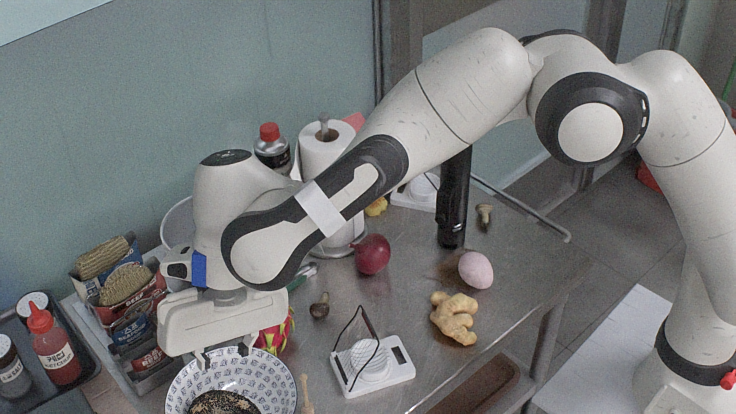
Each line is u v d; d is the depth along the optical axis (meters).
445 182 1.305
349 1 4.209
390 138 0.789
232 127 3.308
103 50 4.017
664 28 2.659
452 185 1.297
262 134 1.413
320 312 1.296
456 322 1.237
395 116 0.799
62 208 2.969
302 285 1.378
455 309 1.263
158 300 1.333
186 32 4.084
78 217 2.916
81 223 2.885
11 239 2.847
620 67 0.778
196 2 4.386
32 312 1.139
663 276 2.405
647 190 2.748
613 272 2.443
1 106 3.659
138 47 4.000
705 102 0.750
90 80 3.768
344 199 0.804
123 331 1.231
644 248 2.515
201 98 3.523
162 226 1.393
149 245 2.524
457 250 1.413
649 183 2.745
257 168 0.927
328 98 3.424
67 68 3.898
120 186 3.047
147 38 4.075
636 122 0.718
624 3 2.280
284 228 0.824
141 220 2.868
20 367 1.197
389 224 1.486
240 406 1.124
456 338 1.227
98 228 2.853
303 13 4.136
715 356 0.949
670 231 2.566
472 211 1.494
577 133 0.714
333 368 1.215
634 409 1.079
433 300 1.298
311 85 3.526
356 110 3.328
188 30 4.101
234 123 3.331
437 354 1.229
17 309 1.232
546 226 2.647
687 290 0.951
